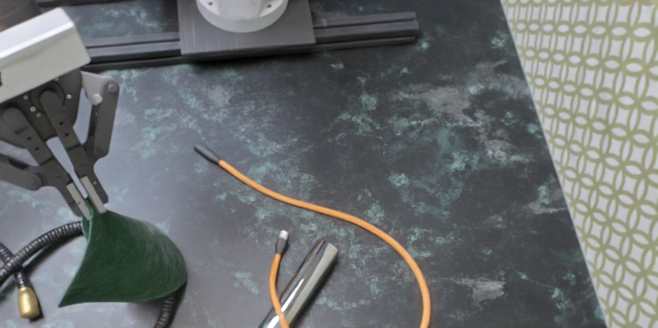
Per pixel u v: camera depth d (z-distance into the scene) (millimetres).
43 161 380
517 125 706
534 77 711
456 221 661
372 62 737
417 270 632
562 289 633
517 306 626
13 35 292
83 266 448
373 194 672
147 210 663
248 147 693
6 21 311
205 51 697
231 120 705
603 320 622
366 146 694
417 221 660
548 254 647
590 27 594
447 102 717
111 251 465
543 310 625
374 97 719
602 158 597
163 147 692
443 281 636
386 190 674
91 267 460
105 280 490
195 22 712
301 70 732
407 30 721
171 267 577
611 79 570
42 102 357
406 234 655
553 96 674
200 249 647
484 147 695
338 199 669
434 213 664
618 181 576
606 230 603
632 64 539
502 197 672
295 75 729
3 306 622
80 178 405
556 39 656
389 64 736
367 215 663
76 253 644
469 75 731
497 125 706
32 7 327
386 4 770
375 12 765
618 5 549
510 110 713
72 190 406
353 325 618
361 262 643
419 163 687
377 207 666
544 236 655
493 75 731
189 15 716
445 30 756
